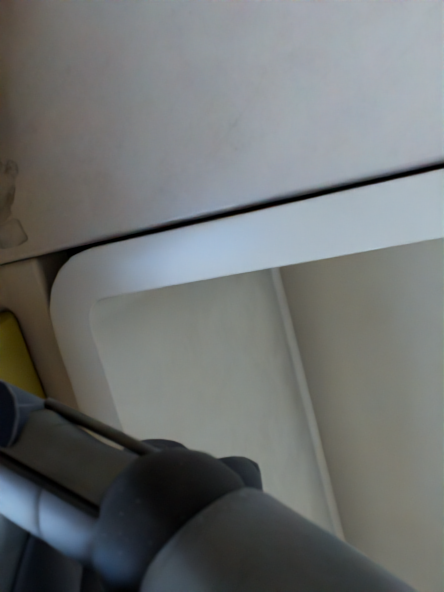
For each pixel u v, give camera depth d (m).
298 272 0.546
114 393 0.341
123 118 0.293
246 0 0.256
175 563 0.070
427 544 0.575
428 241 0.495
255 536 0.071
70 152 0.310
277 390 0.531
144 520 0.077
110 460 0.088
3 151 0.326
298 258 0.274
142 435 0.358
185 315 0.416
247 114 0.270
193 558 0.070
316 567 0.067
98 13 0.283
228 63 0.266
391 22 0.238
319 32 0.249
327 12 0.245
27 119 0.314
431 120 0.242
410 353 0.528
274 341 0.539
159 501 0.077
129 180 0.302
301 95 0.259
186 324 0.415
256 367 0.501
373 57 0.244
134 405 0.355
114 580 0.076
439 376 0.524
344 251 0.265
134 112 0.290
